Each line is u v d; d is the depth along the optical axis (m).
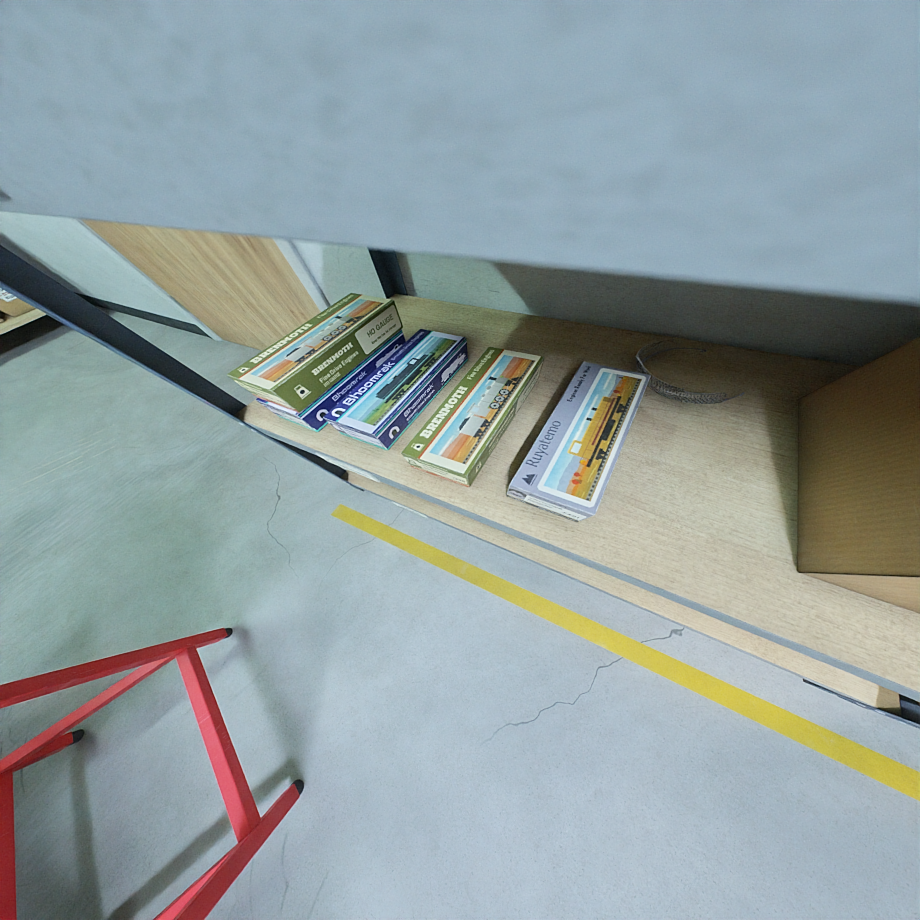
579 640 0.641
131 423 1.203
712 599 0.265
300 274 0.740
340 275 0.700
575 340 0.500
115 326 0.314
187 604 0.763
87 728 0.632
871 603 0.253
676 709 0.564
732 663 0.596
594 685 0.596
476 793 0.526
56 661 0.714
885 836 0.459
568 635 0.649
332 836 0.512
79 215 0.085
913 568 0.199
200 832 0.529
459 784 0.534
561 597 0.693
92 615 0.770
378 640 0.677
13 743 0.629
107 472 1.058
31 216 1.105
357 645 0.675
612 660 0.616
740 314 0.426
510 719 0.578
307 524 0.864
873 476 0.251
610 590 0.596
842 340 0.404
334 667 0.654
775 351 0.452
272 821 0.471
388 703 0.610
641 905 0.444
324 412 0.421
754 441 0.355
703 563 0.283
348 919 0.461
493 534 0.685
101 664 0.473
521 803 0.514
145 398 1.292
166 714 0.633
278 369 0.354
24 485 1.059
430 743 0.569
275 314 1.019
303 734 0.594
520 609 0.686
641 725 0.556
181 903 0.411
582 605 0.679
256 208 0.056
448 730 0.577
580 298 0.504
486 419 0.346
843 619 0.248
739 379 0.415
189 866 0.507
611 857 0.472
